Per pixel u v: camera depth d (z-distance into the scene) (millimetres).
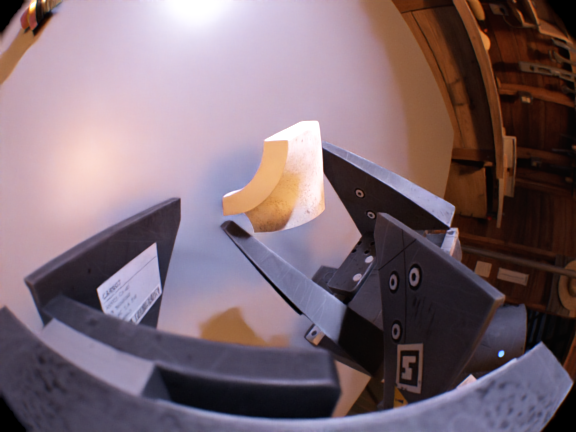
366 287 135
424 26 524
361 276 142
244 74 216
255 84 226
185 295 214
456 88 678
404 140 434
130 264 60
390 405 60
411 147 458
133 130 164
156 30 150
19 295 98
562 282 707
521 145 1155
